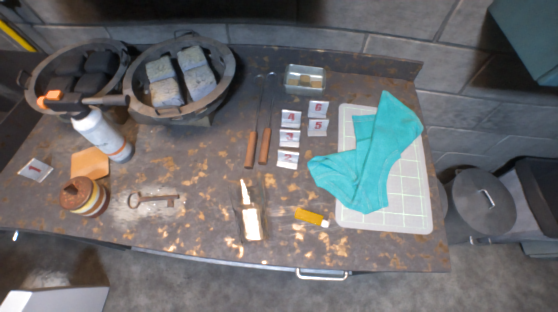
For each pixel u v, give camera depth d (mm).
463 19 577
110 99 433
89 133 491
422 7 566
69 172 611
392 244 538
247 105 718
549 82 405
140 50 754
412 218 562
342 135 669
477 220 998
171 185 600
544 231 934
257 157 640
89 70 623
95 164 618
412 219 561
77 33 711
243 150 649
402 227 552
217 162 632
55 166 619
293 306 1195
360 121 689
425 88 818
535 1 434
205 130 677
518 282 1231
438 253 526
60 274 1228
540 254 1193
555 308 1178
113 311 1153
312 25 659
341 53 720
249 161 611
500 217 1002
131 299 1184
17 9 652
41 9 645
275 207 579
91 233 537
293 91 723
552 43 399
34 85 590
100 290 1123
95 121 486
